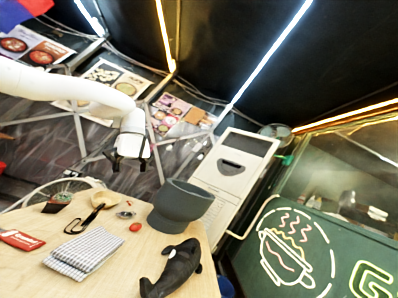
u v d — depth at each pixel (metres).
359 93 1.344
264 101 1.843
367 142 1.594
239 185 1.284
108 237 0.540
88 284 0.403
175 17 1.310
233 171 1.347
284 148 2.083
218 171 1.390
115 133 1.630
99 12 1.510
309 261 0.914
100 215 0.732
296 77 1.359
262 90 1.714
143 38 1.587
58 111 2.760
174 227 0.824
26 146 2.590
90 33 1.772
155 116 1.832
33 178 1.877
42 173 2.139
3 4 0.970
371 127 1.349
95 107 0.404
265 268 1.123
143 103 1.730
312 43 1.091
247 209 1.854
